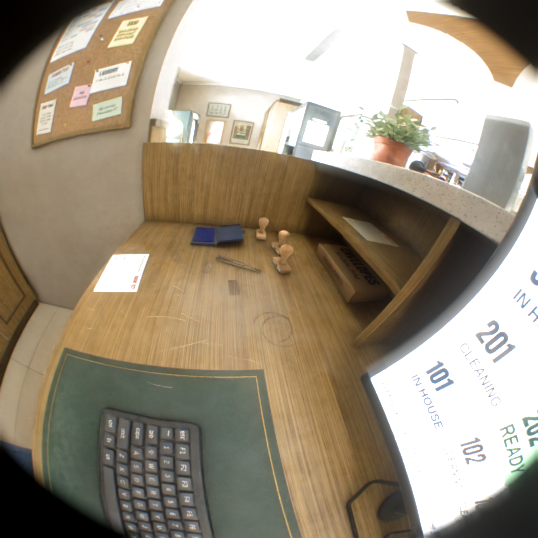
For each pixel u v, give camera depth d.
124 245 0.451
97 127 0.342
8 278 0.435
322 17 0.531
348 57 1.256
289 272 0.495
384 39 0.633
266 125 3.312
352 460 0.146
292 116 2.421
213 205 0.606
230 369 0.258
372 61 1.097
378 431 0.187
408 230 0.453
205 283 0.407
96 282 0.320
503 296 0.065
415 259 0.381
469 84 0.632
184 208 0.592
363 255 0.353
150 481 0.070
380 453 0.151
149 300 0.329
